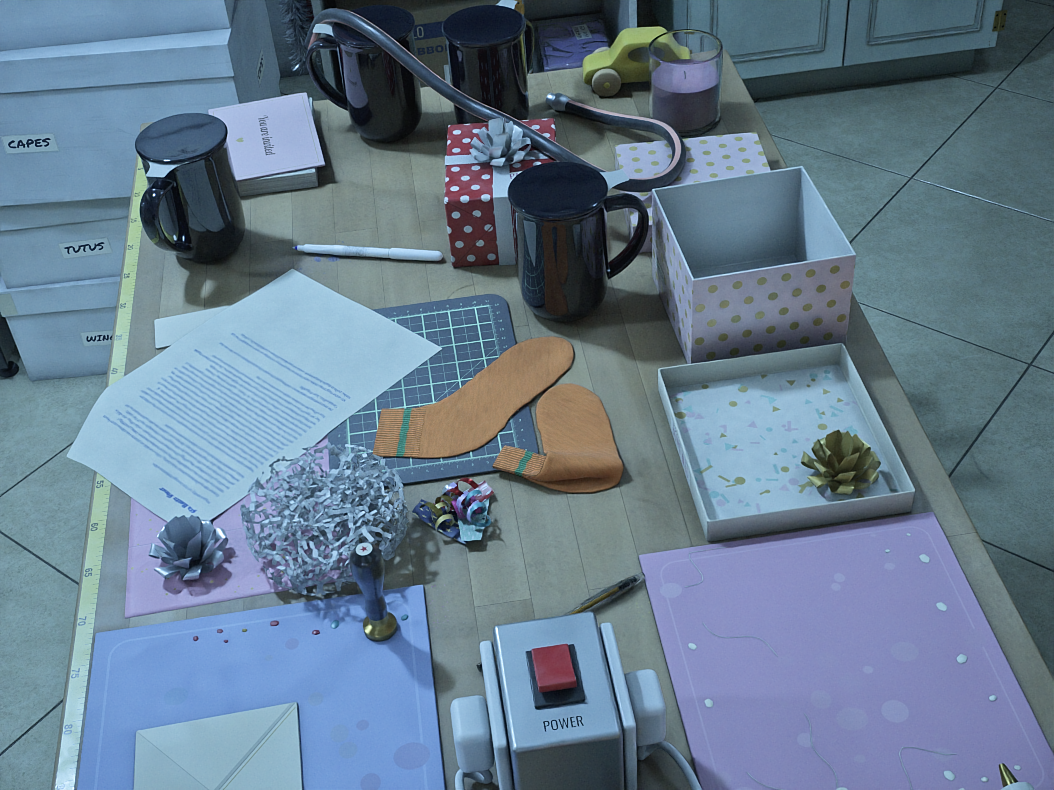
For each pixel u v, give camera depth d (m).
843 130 3.198
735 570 1.065
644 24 3.597
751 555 1.075
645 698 0.899
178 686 1.018
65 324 2.632
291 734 0.976
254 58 2.481
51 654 2.207
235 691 1.011
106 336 2.656
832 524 1.098
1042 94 3.257
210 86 2.301
